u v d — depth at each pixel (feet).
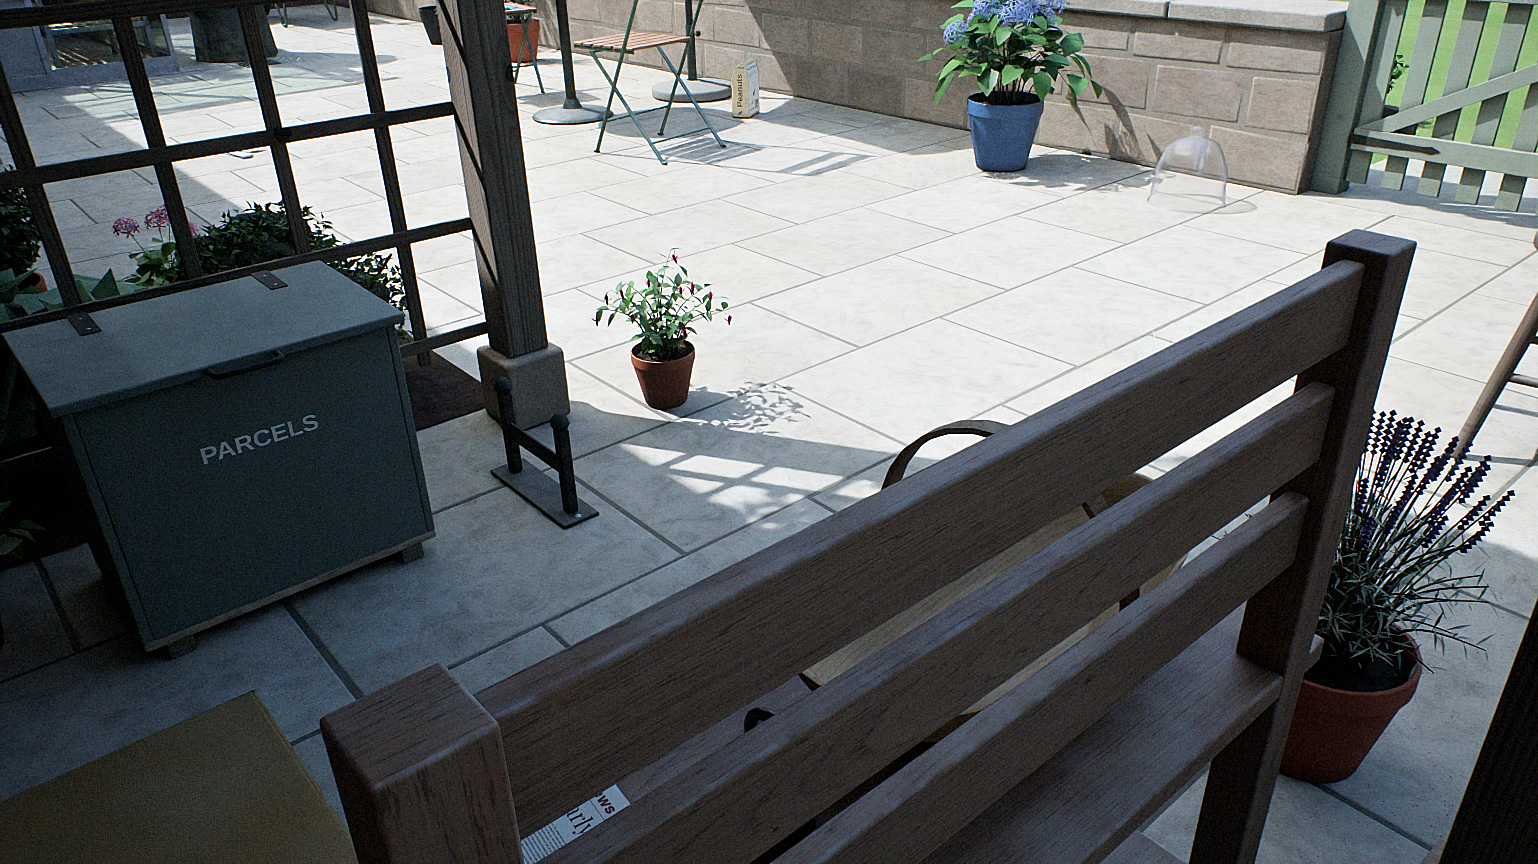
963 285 10.624
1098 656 2.504
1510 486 7.110
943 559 1.925
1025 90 15.465
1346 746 4.703
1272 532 2.973
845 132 16.579
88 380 5.259
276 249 7.726
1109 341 9.334
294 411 5.818
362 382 6.014
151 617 5.694
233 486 5.741
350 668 5.757
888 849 2.158
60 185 14.824
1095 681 2.538
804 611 1.711
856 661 3.231
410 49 25.043
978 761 2.284
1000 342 9.362
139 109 6.124
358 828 1.349
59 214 13.565
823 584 1.719
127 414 5.279
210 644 5.964
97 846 4.695
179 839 4.718
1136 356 9.044
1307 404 2.834
